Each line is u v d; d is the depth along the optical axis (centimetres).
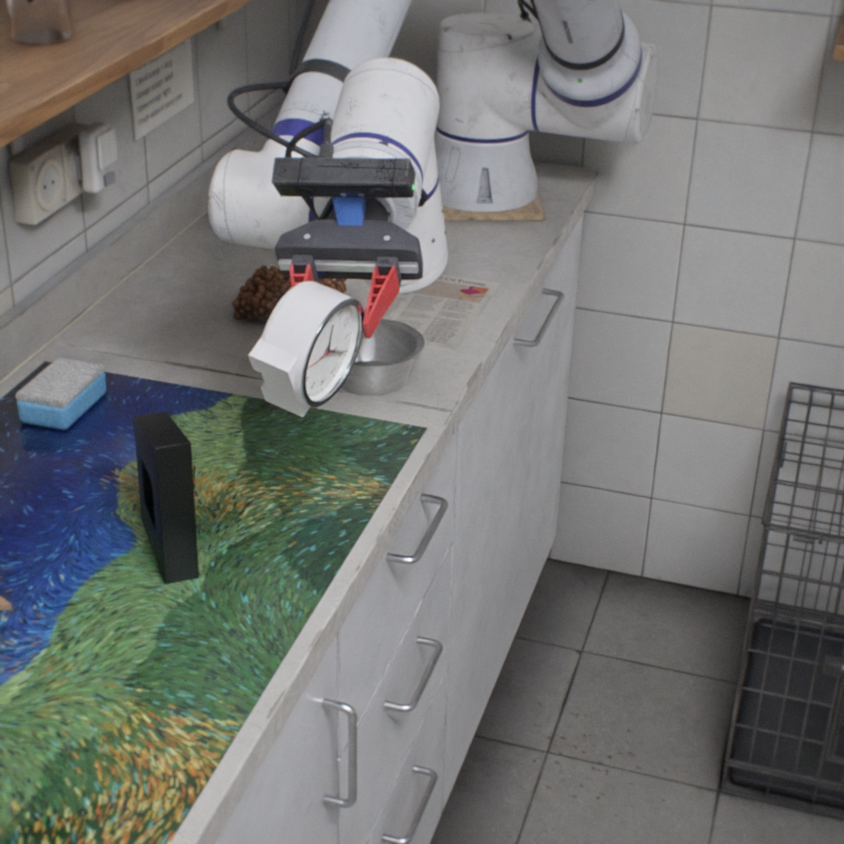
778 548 300.7
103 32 170.8
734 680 285.2
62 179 197.4
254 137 262.0
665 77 262.5
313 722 158.9
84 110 206.8
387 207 137.6
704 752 267.4
